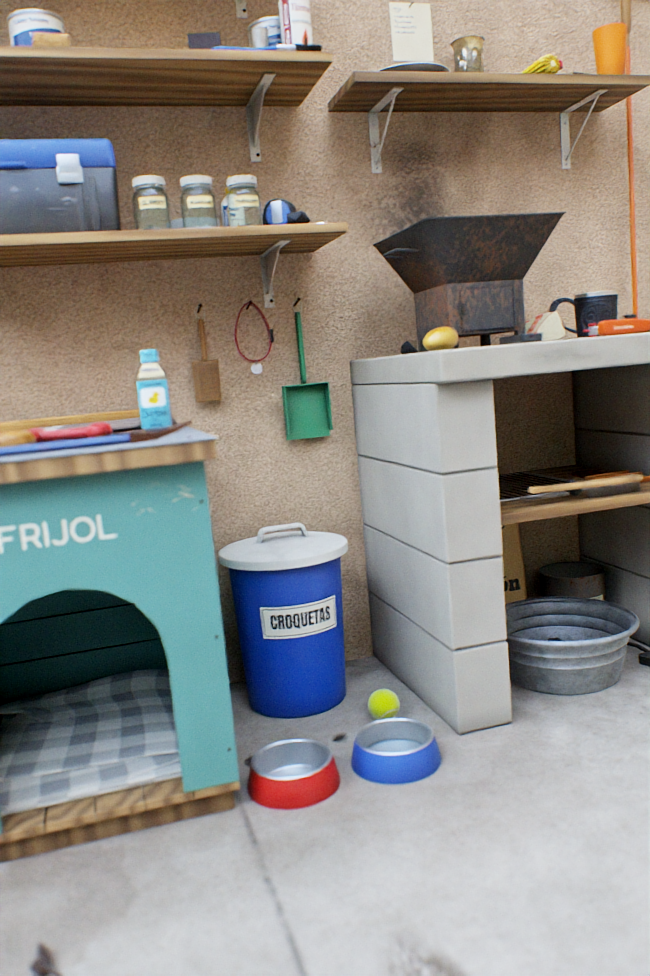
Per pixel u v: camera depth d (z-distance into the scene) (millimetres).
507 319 1696
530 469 2152
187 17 1781
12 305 1751
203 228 1582
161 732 1550
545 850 1213
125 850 1310
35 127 1722
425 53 1936
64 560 1258
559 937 1031
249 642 1757
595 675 1728
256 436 1934
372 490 1923
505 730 1610
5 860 1307
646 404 1874
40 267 1757
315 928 1087
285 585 1693
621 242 2148
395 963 1011
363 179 1933
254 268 1886
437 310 1713
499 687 1613
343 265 1945
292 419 1927
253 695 1791
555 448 2165
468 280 1664
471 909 1098
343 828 1318
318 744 1508
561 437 2166
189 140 1813
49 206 1527
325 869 1214
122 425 1540
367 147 1927
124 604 1872
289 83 1714
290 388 1918
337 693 1792
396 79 1725
